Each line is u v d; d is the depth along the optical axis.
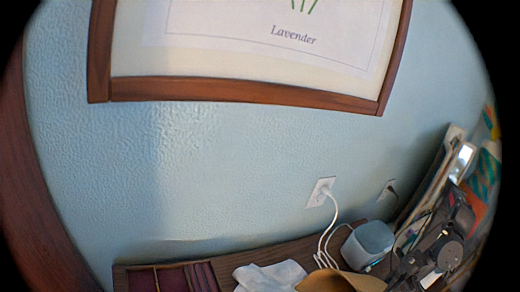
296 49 0.374
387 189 0.861
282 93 0.403
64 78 0.266
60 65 0.251
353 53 0.417
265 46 0.354
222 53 0.338
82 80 0.283
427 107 0.673
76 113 0.306
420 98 0.622
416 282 0.333
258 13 0.317
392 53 0.448
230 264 0.602
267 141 0.485
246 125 0.445
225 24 0.312
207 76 0.352
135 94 0.312
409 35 0.453
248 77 0.377
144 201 0.458
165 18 0.275
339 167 0.632
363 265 0.599
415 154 0.826
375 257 0.580
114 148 0.370
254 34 0.336
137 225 0.488
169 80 0.322
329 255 0.679
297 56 0.383
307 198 0.656
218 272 0.571
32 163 0.263
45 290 0.207
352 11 0.358
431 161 0.990
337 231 0.779
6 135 0.175
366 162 0.678
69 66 0.260
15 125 0.200
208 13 0.293
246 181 0.528
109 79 0.286
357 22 0.376
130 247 0.522
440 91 0.663
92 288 0.462
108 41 0.251
